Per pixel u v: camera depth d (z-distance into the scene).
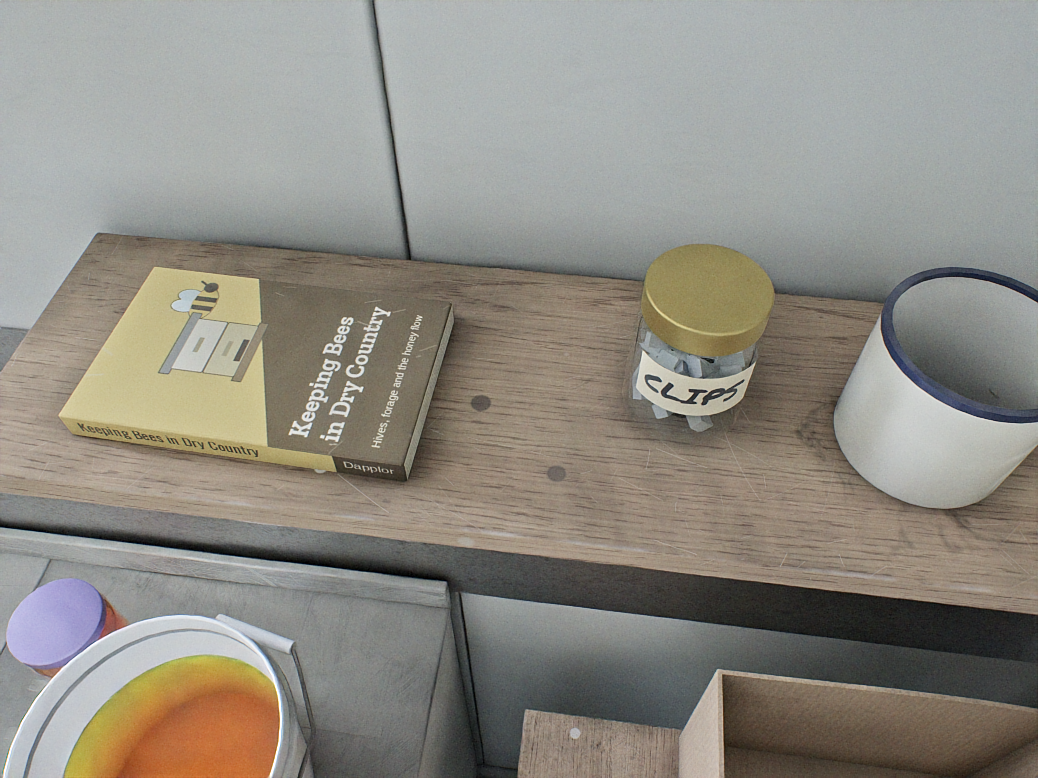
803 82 0.381
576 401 0.424
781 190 0.430
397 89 0.412
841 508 0.384
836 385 0.431
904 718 0.724
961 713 0.699
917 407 0.340
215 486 0.391
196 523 0.847
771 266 0.473
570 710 1.204
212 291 0.450
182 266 0.487
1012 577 0.362
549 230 0.473
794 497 0.388
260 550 0.881
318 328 0.433
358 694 0.837
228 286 0.453
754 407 0.422
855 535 0.375
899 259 0.456
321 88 0.417
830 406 0.422
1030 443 0.339
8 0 0.400
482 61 0.393
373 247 0.502
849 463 0.400
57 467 0.398
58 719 0.666
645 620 0.904
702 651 0.955
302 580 0.883
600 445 0.407
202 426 0.393
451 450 0.405
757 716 0.768
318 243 0.505
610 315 0.463
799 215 0.441
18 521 0.903
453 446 0.406
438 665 0.858
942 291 0.382
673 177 0.432
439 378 0.433
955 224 0.433
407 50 0.394
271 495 0.388
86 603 0.801
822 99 0.386
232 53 0.407
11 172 0.491
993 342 0.391
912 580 0.362
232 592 0.907
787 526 0.378
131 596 0.903
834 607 0.810
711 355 0.349
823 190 0.427
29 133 0.465
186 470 0.397
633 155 0.425
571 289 0.476
